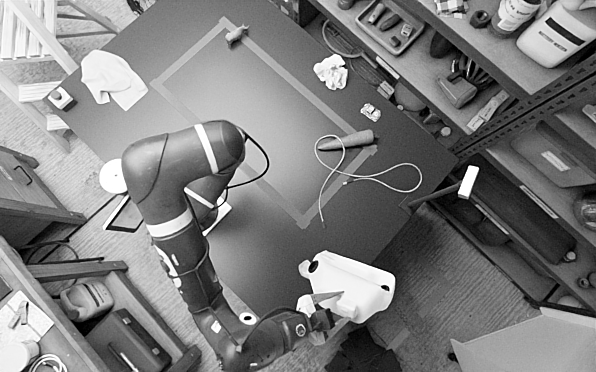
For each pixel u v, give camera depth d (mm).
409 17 1454
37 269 1394
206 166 621
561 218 1319
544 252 1621
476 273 2146
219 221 1352
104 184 741
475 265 2156
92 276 1783
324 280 921
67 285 2112
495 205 1662
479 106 1403
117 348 1698
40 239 2166
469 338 2070
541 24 949
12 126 2315
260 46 1507
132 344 1702
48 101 1448
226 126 632
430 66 1437
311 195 1376
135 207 848
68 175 2250
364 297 847
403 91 1798
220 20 1531
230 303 2099
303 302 781
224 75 1478
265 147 1415
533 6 917
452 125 1411
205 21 1530
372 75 1842
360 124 1438
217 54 1498
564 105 962
